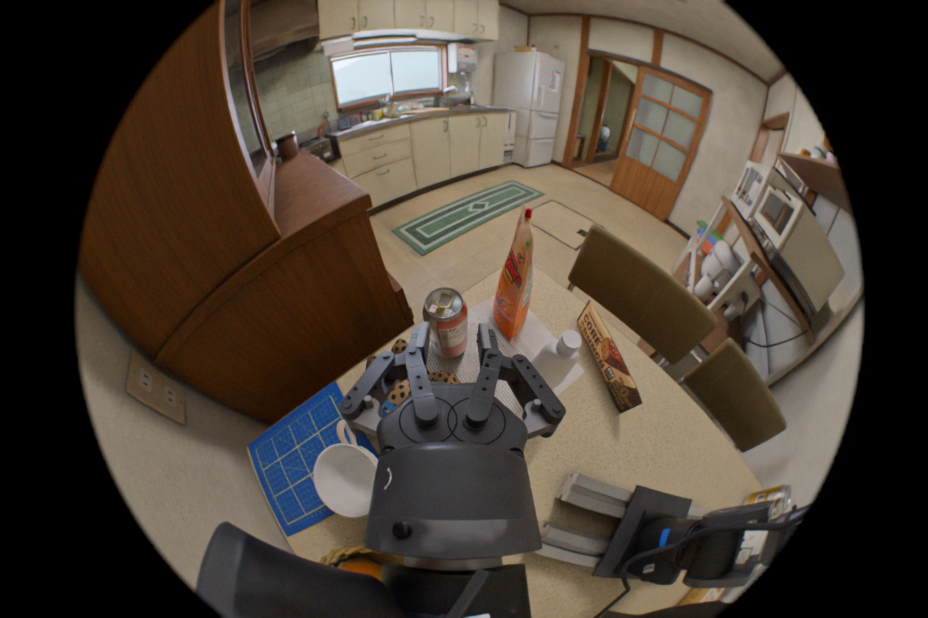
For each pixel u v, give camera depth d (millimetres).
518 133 2466
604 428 275
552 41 1561
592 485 197
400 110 1588
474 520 51
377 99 1512
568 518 199
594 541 148
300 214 260
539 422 120
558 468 247
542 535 169
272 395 343
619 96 3002
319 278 308
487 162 2445
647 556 93
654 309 395
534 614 96
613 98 3149
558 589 124
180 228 99
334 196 284
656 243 1856
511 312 330
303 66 834
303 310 316
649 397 296
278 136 1169
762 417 162
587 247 468
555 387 321
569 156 2779
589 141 3076
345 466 220
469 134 2008
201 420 166
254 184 159
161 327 106
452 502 56
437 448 74
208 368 199
